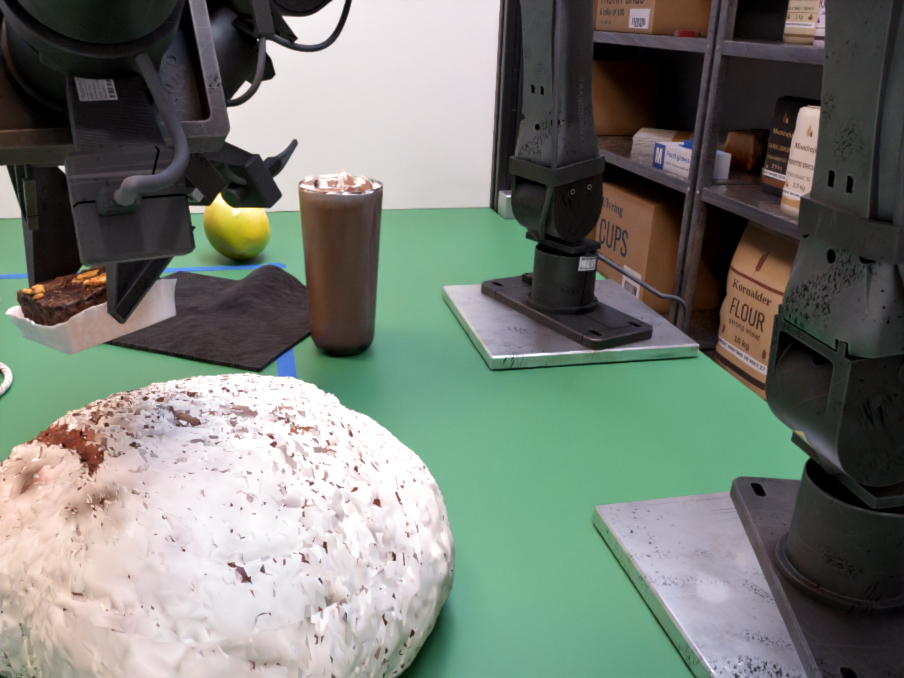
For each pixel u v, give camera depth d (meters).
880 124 0.306
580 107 0.698
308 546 0.327
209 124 0.329
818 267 0.352
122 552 0.314
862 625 0.382
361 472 0.371
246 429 0.369
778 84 2.575
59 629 0.310
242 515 0.328
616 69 2.945
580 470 0.554
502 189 1.250
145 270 0.455
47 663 0.315
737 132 2.402
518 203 0.753
